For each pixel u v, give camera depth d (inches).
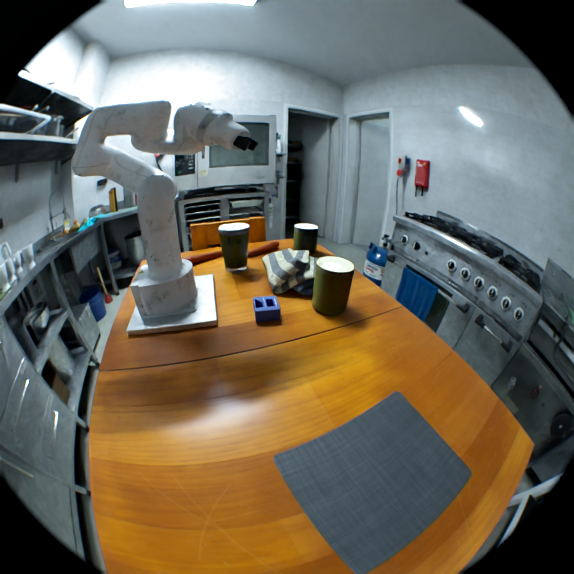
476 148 33.93
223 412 9.99
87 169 8.69
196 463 7.01
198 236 30.67
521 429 3.84
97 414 7.51
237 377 12.23
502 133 19.99
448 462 5.45
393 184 78.59
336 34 31.03
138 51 28.26
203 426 9.03
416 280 46.25
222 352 13.96
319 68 64.78
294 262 19.40
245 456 7.80
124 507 3.03
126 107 7.54
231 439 8.58
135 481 4.87
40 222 31.57
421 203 67.45
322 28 28.68
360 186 110.76
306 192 142.22
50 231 39.13
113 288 77.32
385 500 4.85
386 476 6.12
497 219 36.69
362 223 122.12
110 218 59.95
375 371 12.52
